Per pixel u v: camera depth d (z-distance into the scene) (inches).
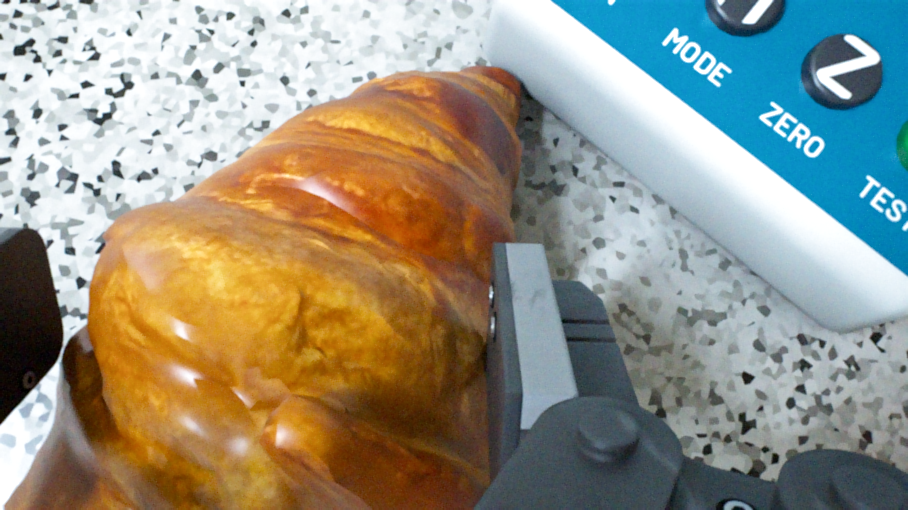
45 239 5.53
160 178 5.75
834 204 4.84
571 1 5.08
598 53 5.08
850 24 4.96
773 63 4.96
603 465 2.19
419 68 6.23
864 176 4.85
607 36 5.04
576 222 5.98
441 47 6.31
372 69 6.19
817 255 4.98
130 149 5.79
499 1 5.30
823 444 5.66
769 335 5.86
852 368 5.85
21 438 5.13
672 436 2.32
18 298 3.77
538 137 6.16
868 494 2.01
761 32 4.99
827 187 4.85
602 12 5.06
